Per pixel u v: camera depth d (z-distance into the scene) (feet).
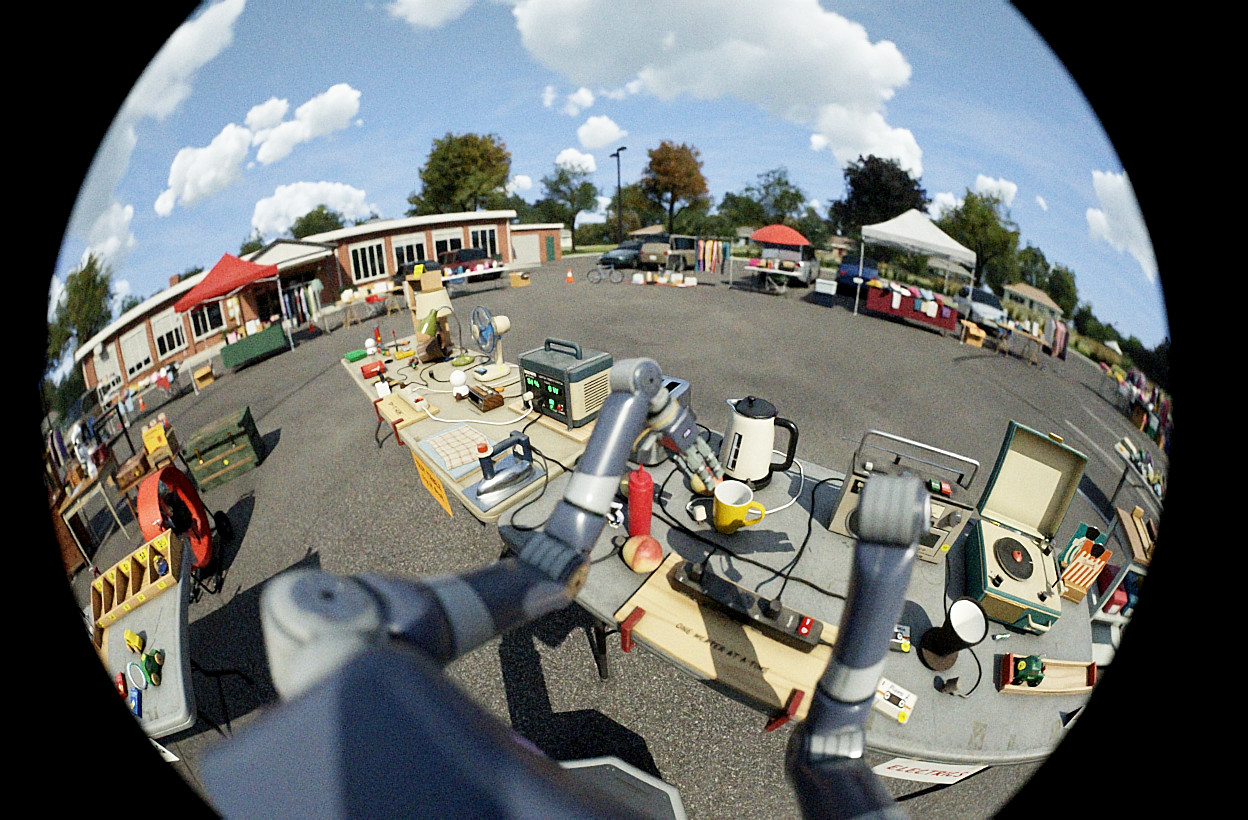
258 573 3.825
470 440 3.662
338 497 6.163
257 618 3.005
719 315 20.692
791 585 1.955
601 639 2.692
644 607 1.903
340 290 44.915
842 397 9.863
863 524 0.828
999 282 97.032
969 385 10.445
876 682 0.671
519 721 2.768
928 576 1.670
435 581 0.880
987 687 0.651
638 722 2.785
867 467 2.040
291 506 5.670
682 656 1.577
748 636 1.633
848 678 0.710
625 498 2.918
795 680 1.310
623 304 24.306
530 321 20.449
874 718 0.947
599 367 3.864
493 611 0.946
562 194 109.764
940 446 6.817
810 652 1.430
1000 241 40.833
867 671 0.680
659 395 1.758
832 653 0.822
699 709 2.859
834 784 0.409
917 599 1.542
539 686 3.216
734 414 2.833
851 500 2.137
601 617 1.981
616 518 2.542
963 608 1.095
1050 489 1.144
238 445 6.271
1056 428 6.070
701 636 1.681
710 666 1.497
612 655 3.627
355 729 0.218
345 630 0.482
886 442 7.348
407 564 4.814
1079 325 54.379
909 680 1.054
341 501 6.057
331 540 5.020
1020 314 37.287
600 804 0.217
